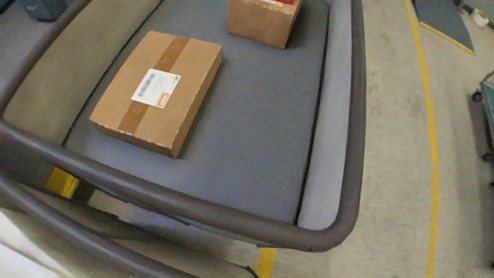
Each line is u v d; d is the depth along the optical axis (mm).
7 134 299
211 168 554
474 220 1248
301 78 685
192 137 581
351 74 419
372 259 1126
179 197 292
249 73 676
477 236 1200
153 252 400
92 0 491
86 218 434
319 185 485
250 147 583
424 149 1436
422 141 1460
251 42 730
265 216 519
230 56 697
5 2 1714
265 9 614
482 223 1241
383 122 1487
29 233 309
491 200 1321
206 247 1100
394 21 2032
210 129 593
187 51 604
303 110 640
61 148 304
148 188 291
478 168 1423
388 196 1278
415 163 1384
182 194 298
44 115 467
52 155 294
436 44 1991
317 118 692
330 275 1084
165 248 537
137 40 704
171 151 509
